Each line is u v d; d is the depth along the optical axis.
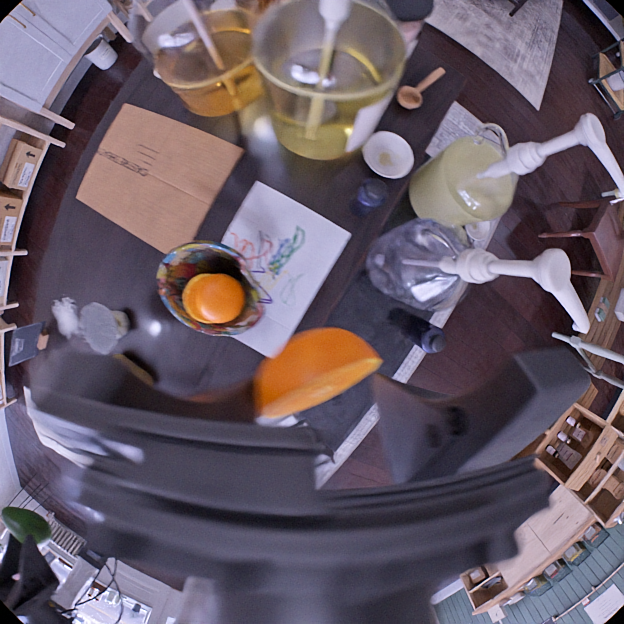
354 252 0.386
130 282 0.381
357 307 0.581
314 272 0.389
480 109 1.099
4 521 0.116
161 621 1.443
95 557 0.294
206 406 0.076
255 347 0.409
